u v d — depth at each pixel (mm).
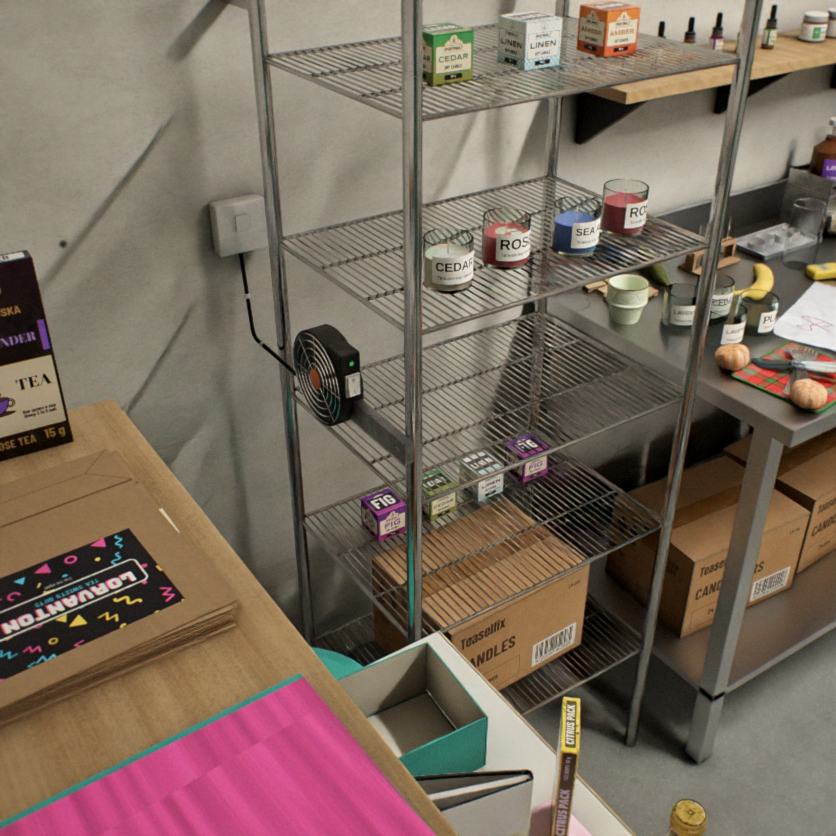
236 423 1831
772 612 2231
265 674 552
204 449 1817
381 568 1910
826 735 2216
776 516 2171
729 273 2153
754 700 2302
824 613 2228
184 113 1515
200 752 495
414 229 1212
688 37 1880
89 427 769
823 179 2262
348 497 1934
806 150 2420
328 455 1994
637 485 2665
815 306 2005
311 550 2088
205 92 1518
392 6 1629
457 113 1179
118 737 515
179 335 1682
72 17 1366
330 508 1914
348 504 1914
